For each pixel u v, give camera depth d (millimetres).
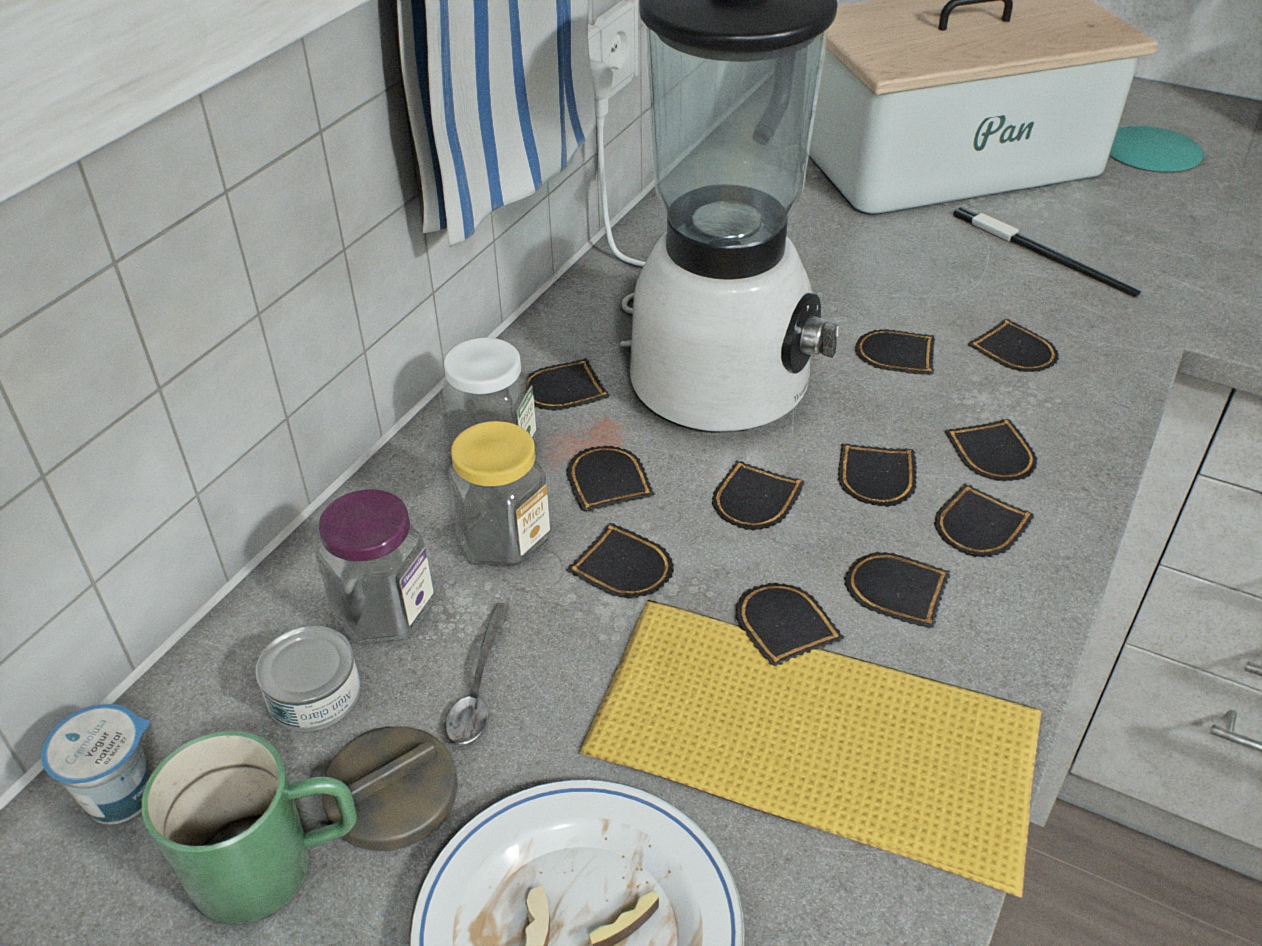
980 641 891
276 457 941
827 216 1351
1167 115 1528
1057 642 889
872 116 1272
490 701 855
